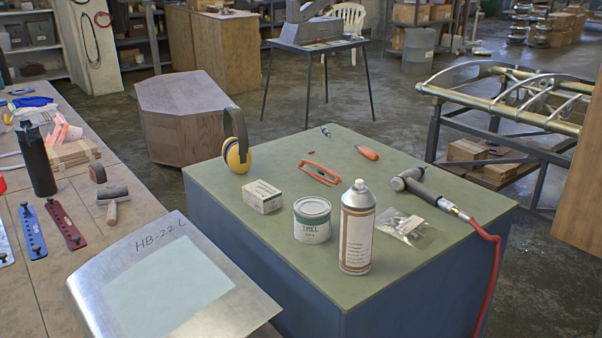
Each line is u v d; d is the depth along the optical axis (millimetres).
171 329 848
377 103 4890
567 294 2215
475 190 1177
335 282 862
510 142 2403
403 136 4047
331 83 5610
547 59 6634
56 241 1325
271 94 5223
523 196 3071
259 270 1062
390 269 895
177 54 6046
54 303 1095
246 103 4936
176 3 6133
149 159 3666
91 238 1337
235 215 1084
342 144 1456
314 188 1195
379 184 1211
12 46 5327
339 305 811
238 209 1104
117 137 4095
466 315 1182
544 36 7252
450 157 2862
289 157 1371
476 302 1193
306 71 6152
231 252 1178
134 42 5949
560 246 2564
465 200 1132
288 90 5360
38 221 1423
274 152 1405
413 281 923
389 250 951
